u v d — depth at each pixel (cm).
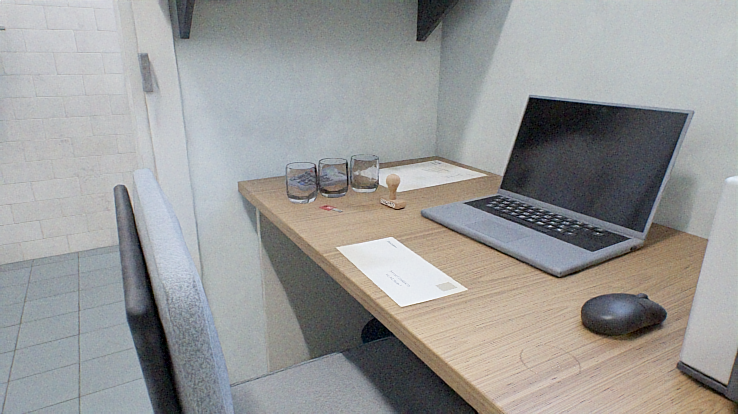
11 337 186.5
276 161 128.2
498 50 124.0
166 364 44.1
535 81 115.4
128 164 262.3
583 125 94.0
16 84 229.4
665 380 50.6
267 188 116.8
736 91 80.8
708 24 82.8
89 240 263.6
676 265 76.9
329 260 78.1
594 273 74.0
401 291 68.0
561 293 68.0
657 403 47.4
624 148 87.1
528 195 101.9
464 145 140.9
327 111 131.3
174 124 112.0
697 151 87.1
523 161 104.0
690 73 86.2
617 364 53.0
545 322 60.8
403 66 139.1
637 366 52.7
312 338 144.8
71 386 159.9
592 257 75.8
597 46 100.5
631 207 84.8
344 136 136.1
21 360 173.1
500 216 93.5
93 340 184.3
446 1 124.9
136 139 116.0
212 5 110.0
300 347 143.6
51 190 248.3
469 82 135.1
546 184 98.8
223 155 120.8
